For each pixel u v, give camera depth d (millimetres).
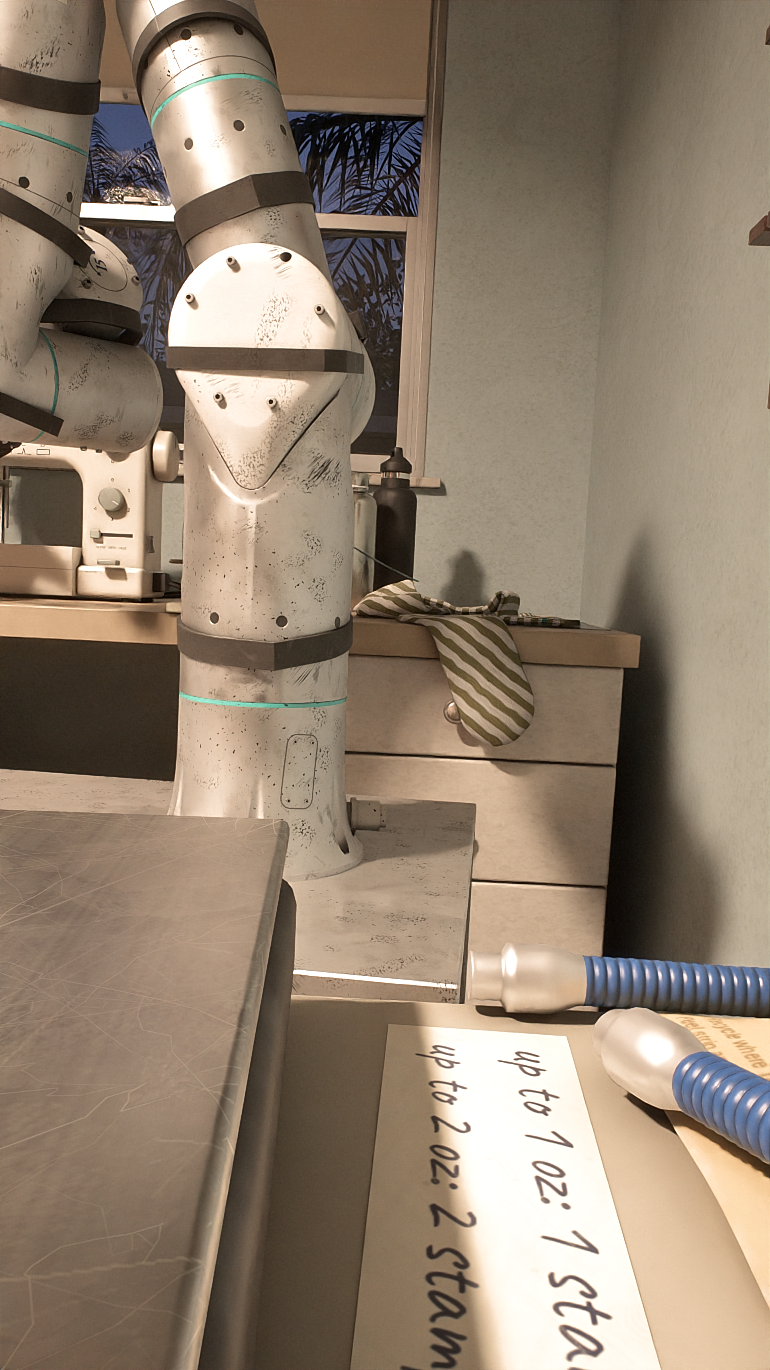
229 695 675
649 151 1441
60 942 128
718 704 1007
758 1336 120
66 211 778
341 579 699
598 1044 181
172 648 1837
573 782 1175
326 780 705
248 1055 104
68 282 861
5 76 713
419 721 1170
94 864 162
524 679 1139
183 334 642
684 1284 129
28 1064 97
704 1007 205
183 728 705
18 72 712
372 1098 171
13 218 749
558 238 1746
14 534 1820
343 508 692
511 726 1136
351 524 708
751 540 935
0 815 191
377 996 520
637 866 1303
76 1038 102
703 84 1176
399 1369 112
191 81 709
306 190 741
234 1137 89
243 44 718
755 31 997
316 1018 201
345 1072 180
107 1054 99
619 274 1611
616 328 1614
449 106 1726
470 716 1132
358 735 1174
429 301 1858
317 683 689
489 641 1133
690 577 1128
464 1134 161
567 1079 181
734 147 1046
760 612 903
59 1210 75
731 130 1059
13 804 854
